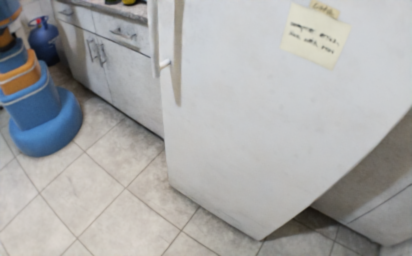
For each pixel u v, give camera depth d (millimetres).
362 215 897
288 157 536
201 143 728
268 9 341
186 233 1057
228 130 608
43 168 1189
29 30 1743
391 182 693
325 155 461
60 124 1234
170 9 456
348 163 433
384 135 343
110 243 973
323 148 453
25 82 995
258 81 451
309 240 1057
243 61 441
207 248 1014
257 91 469
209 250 1008
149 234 1033
